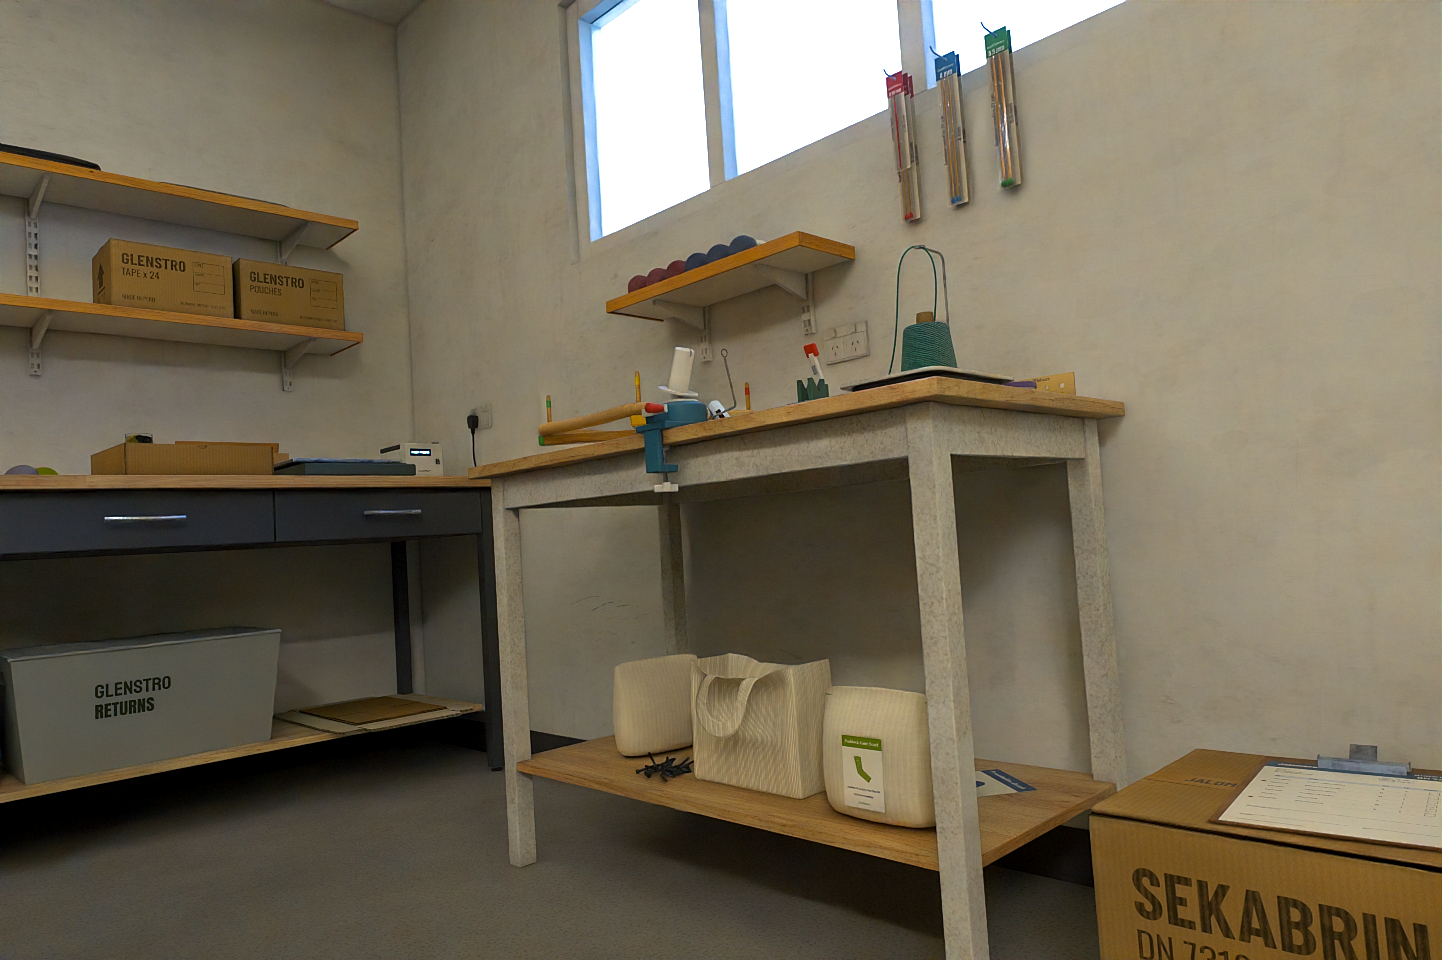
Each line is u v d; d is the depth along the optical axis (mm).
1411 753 1342
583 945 1565
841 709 1470
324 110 3383
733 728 1600
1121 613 1635
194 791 2855
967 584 1851
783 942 1527
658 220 2555
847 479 1959
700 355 2395
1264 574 1475
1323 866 951
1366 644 1380
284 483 2454
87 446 2791
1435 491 1320
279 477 2447
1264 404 1474
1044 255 1733
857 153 2037
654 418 1582
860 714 1438
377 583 3371
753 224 2260
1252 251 1485
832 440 1376
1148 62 1598
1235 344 1503
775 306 2211
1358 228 1384
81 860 2222
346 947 1618
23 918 1860
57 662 2244
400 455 3036
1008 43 1769
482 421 3144
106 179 2640
